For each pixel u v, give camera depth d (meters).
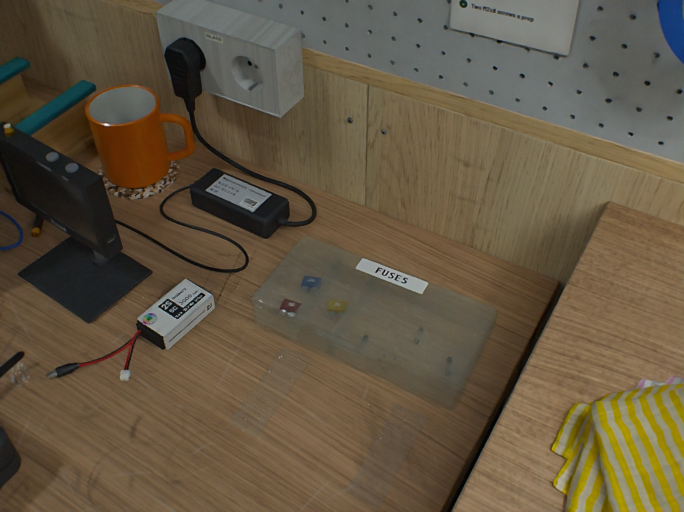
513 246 0.775
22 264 0.786
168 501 0.599
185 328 0.714
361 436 0.641
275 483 0.611
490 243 0.789
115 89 0.850
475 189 0.753
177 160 0.903
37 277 0.765
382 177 0.810
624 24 0.575
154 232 0.821
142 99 0.860
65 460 0.625
